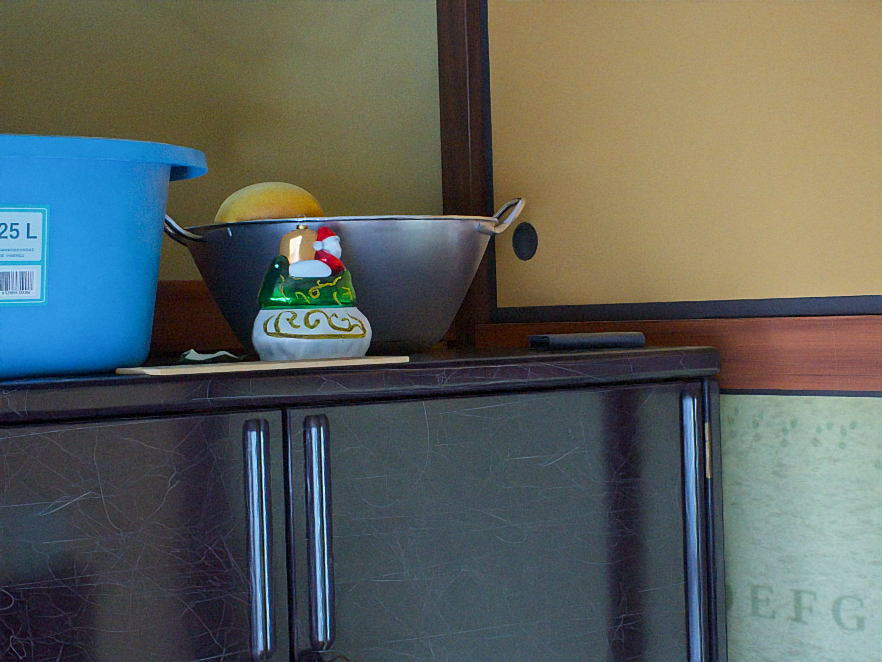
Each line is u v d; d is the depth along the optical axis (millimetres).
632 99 2217
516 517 1771
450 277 1947
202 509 1568
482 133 2431
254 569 1591
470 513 1738
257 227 1880
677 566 1896
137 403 1524
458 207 2439
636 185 2216
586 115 2279
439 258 1921
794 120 2025
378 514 1676
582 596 1819
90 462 1507
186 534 1559
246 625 1592
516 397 1773
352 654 1657
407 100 2435
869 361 1927
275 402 1608
